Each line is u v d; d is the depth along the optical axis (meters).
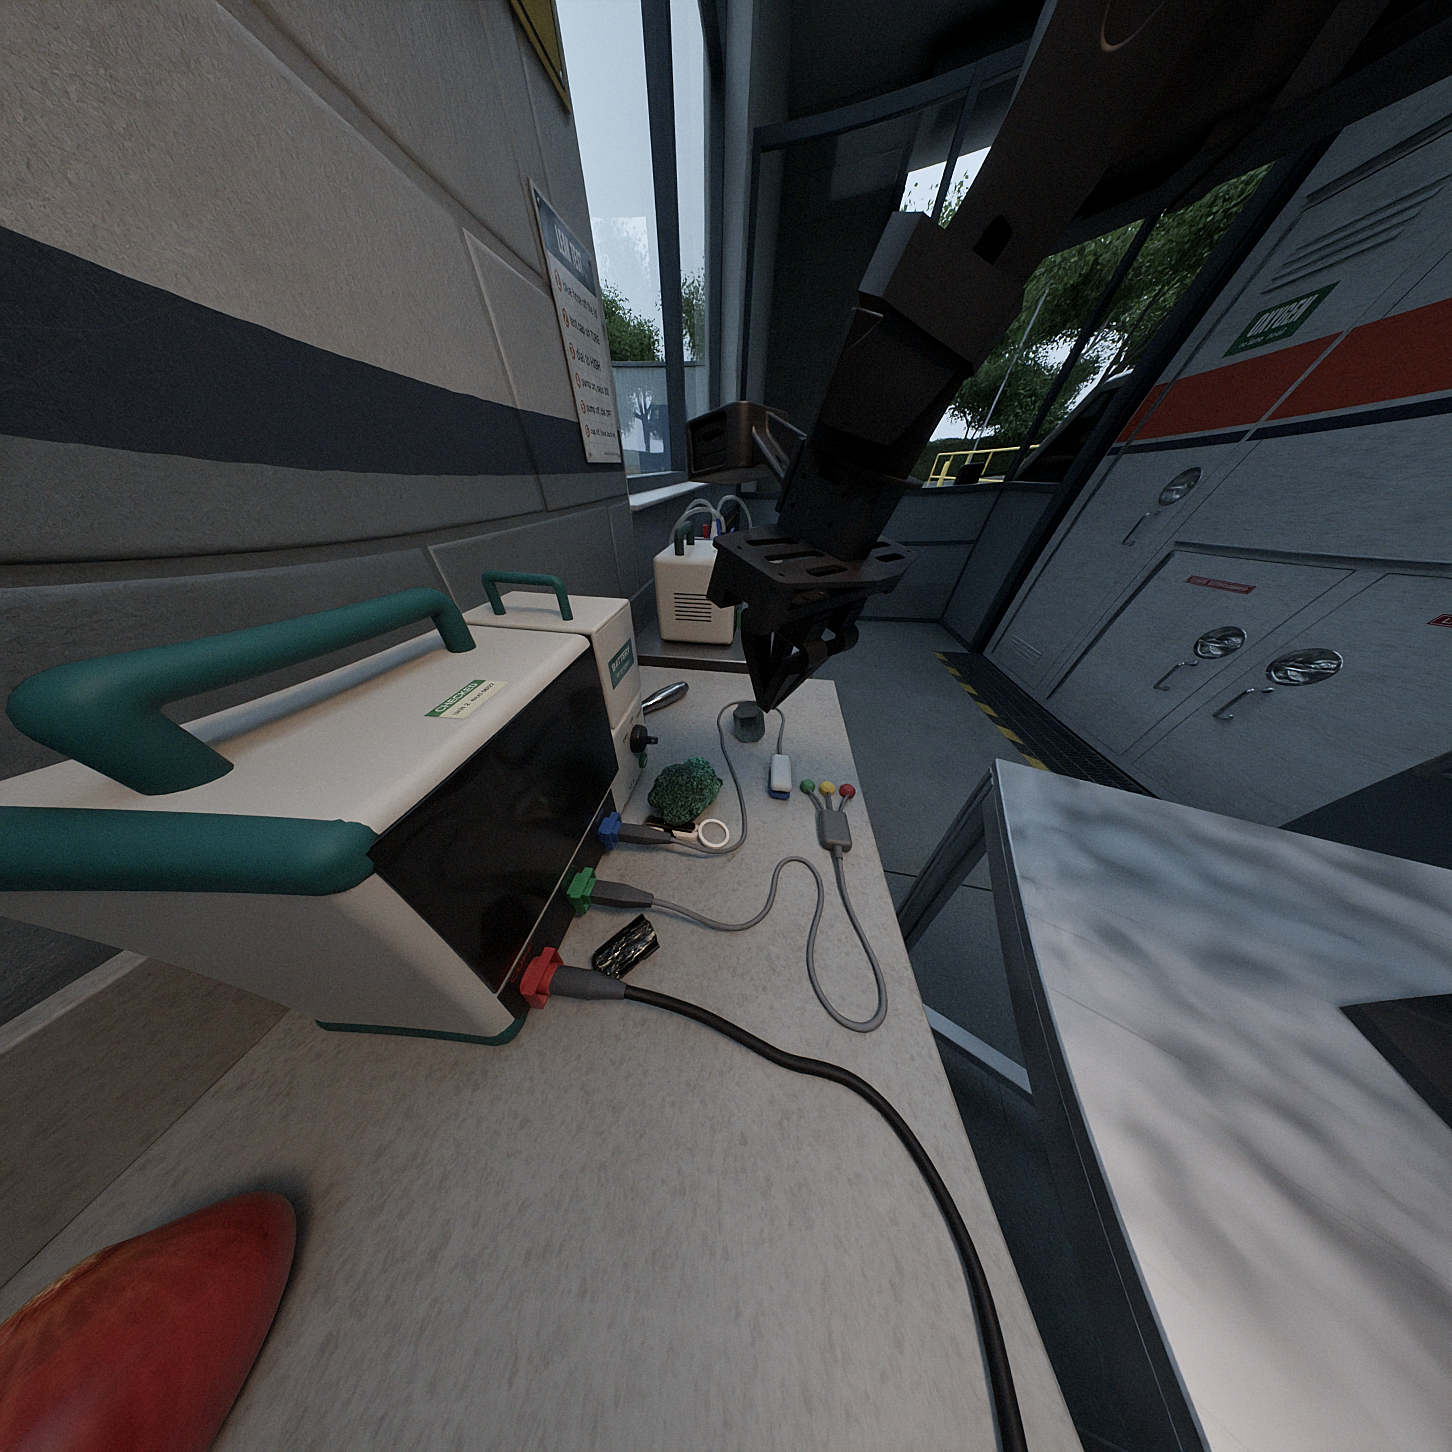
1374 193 1.528
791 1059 0.245
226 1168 0.239
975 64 1.989
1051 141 0.107
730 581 0.152
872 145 4.094
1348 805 0.881
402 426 0.340
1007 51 1.974
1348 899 0.369
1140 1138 0.245
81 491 0.216
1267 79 0.103
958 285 0.117
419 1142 0.234
